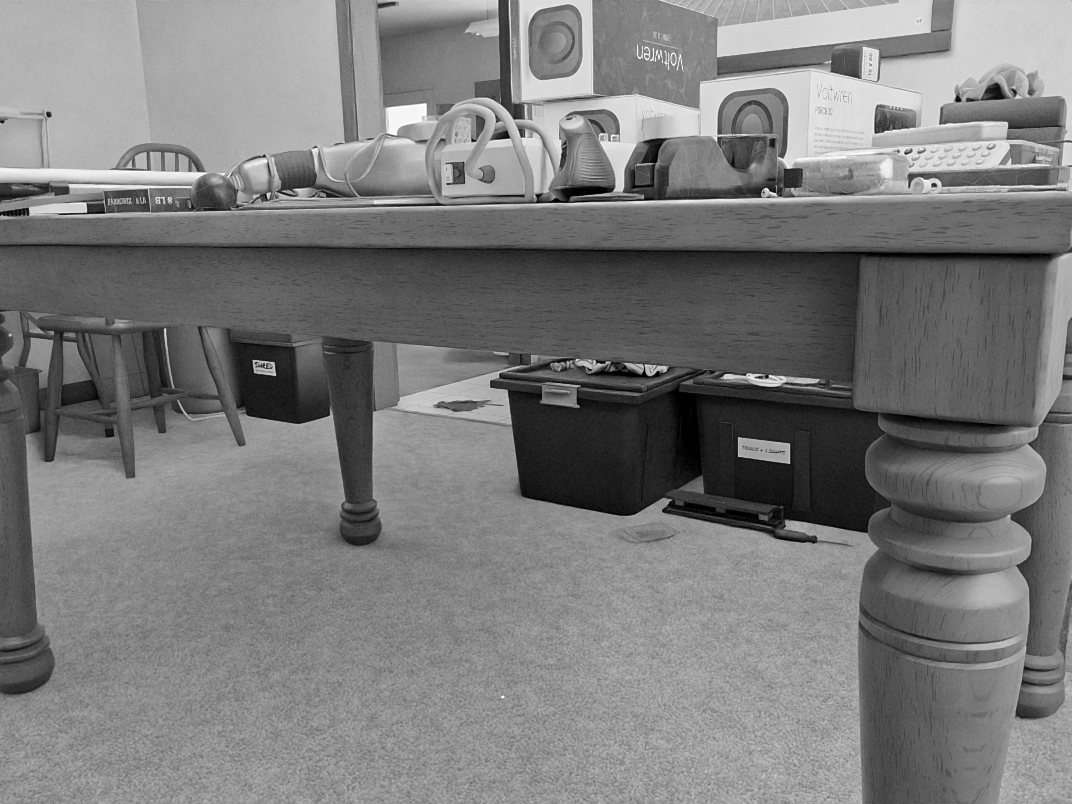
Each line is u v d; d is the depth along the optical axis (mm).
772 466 2220
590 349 745
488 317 796
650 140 870
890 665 638
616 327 727
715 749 1307
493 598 1828
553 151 875
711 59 1470
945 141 945
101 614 1794
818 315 636
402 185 1204
